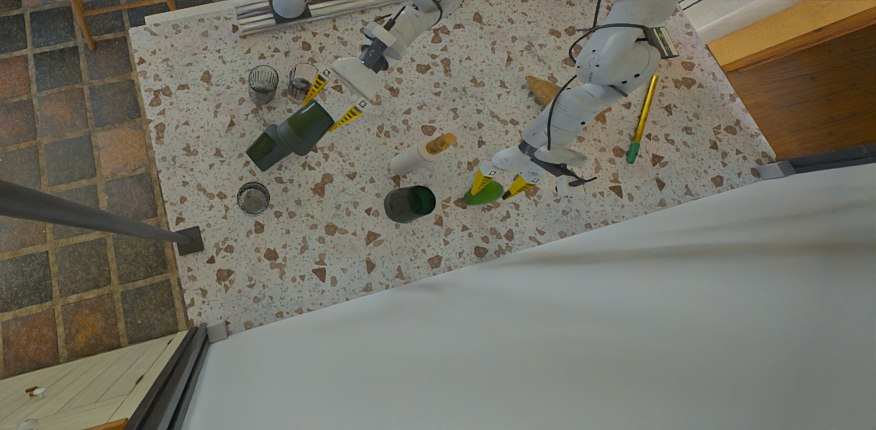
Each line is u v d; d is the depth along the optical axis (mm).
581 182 569
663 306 352
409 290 707
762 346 252
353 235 799
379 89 891
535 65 923
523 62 924
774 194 691
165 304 1441
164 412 327
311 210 810
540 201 832
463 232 809
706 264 430
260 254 782
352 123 866
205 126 852
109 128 1621
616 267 509
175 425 348
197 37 912
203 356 596
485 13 958
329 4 913
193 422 374
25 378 1255
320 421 309
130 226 337
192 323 743
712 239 519
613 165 861
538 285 522
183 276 766
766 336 262
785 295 311
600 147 871
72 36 1729
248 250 784
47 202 193
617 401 236
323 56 909
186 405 408
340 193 822
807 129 1731
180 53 899
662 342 290
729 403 209
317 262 782
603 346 308
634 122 891
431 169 843
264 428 323
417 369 358
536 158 662
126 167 1577
